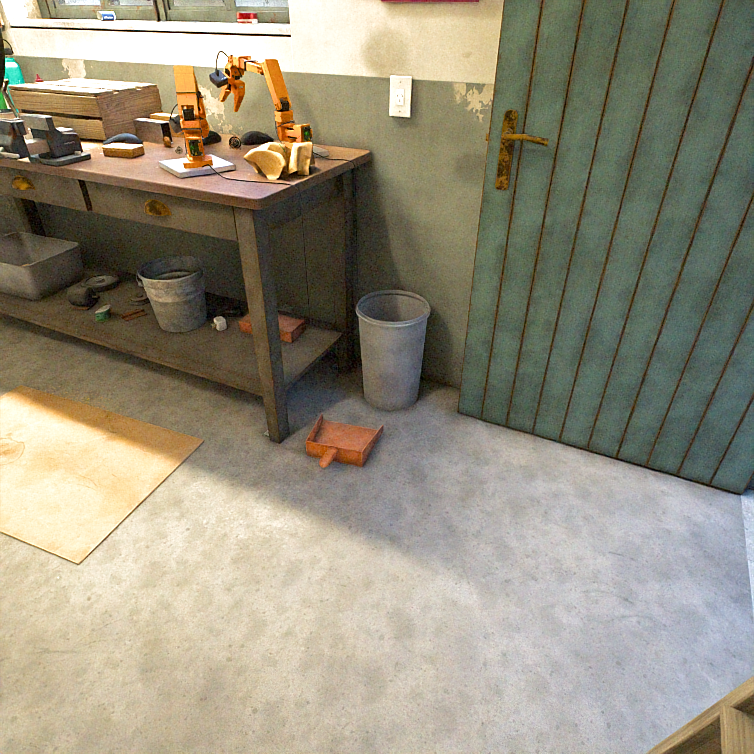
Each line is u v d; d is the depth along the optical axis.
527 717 1.170
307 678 1.234
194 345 2.065
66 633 1.317
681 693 1.215
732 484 1.706
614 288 1.553
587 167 1.422
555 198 1.497
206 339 2.103
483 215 1.610
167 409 2.056
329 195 1.801
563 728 1.153
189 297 2.074
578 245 1.535
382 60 1.665
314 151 1.730
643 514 1.648
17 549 1.519
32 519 1.601
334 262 2.003
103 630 1.324
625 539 1.569
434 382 2.224
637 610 1.383
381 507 1.661
